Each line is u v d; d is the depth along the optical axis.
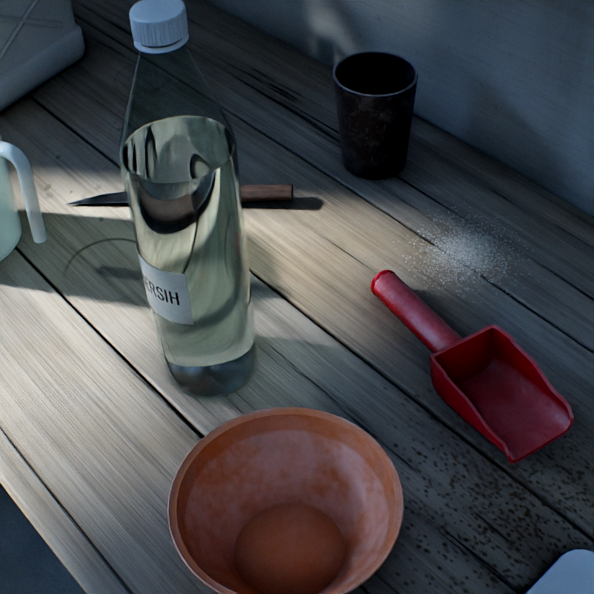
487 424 0.709
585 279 0.837
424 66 0.983
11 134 1.040
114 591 0.636
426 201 0.922
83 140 1.024
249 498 0.670
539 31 0.832
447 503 0.679
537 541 0.651
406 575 0.638
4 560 1.487
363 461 0.643
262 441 0.664
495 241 0.877
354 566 0.616
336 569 0.639
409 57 0.994
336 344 0.795
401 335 0.798
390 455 0.712
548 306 0.815
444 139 0.994
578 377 0.756
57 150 1.012
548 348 0.780
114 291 0.851
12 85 1.062
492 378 0.751
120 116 1.051
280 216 0.914
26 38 1.054
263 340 0.801
